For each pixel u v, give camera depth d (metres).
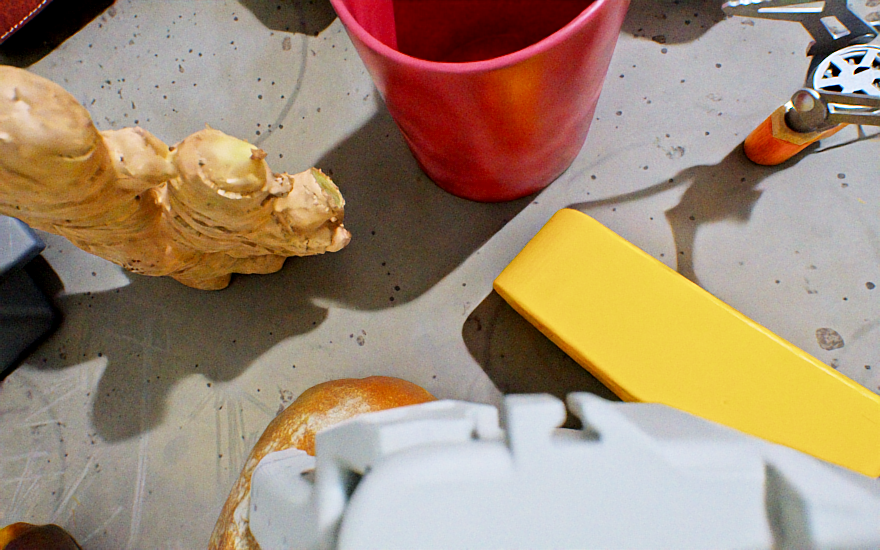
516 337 0.192
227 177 0.111
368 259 0.210
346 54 0.230
